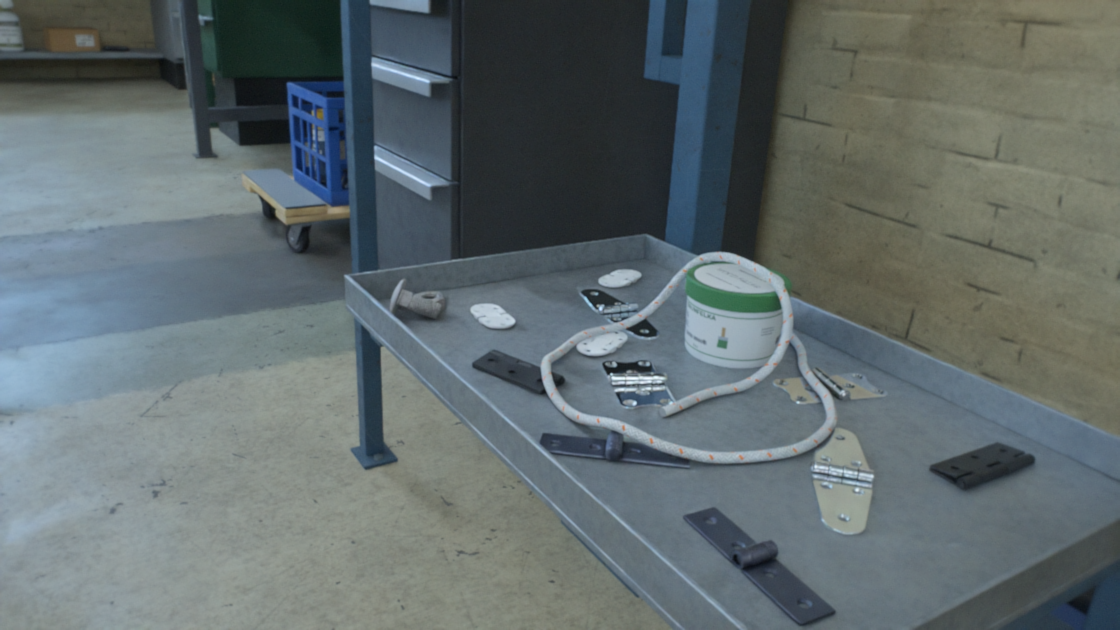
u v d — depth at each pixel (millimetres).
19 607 1004
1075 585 533
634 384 710
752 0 1560
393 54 1487
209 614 1008
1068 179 1259
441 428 1442
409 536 1164
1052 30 1246
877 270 1570
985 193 1371
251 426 1419
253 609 1019
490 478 1307
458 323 820
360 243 1214
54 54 4819
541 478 555
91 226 2410
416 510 1221
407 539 1158
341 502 1230
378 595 1052
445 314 840
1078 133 1238
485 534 1176
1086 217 1246
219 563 1094
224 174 3066
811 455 620
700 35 940
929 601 477
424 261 1513
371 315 792
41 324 1764
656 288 940
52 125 3770
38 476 1255
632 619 1034
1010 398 666
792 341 804
